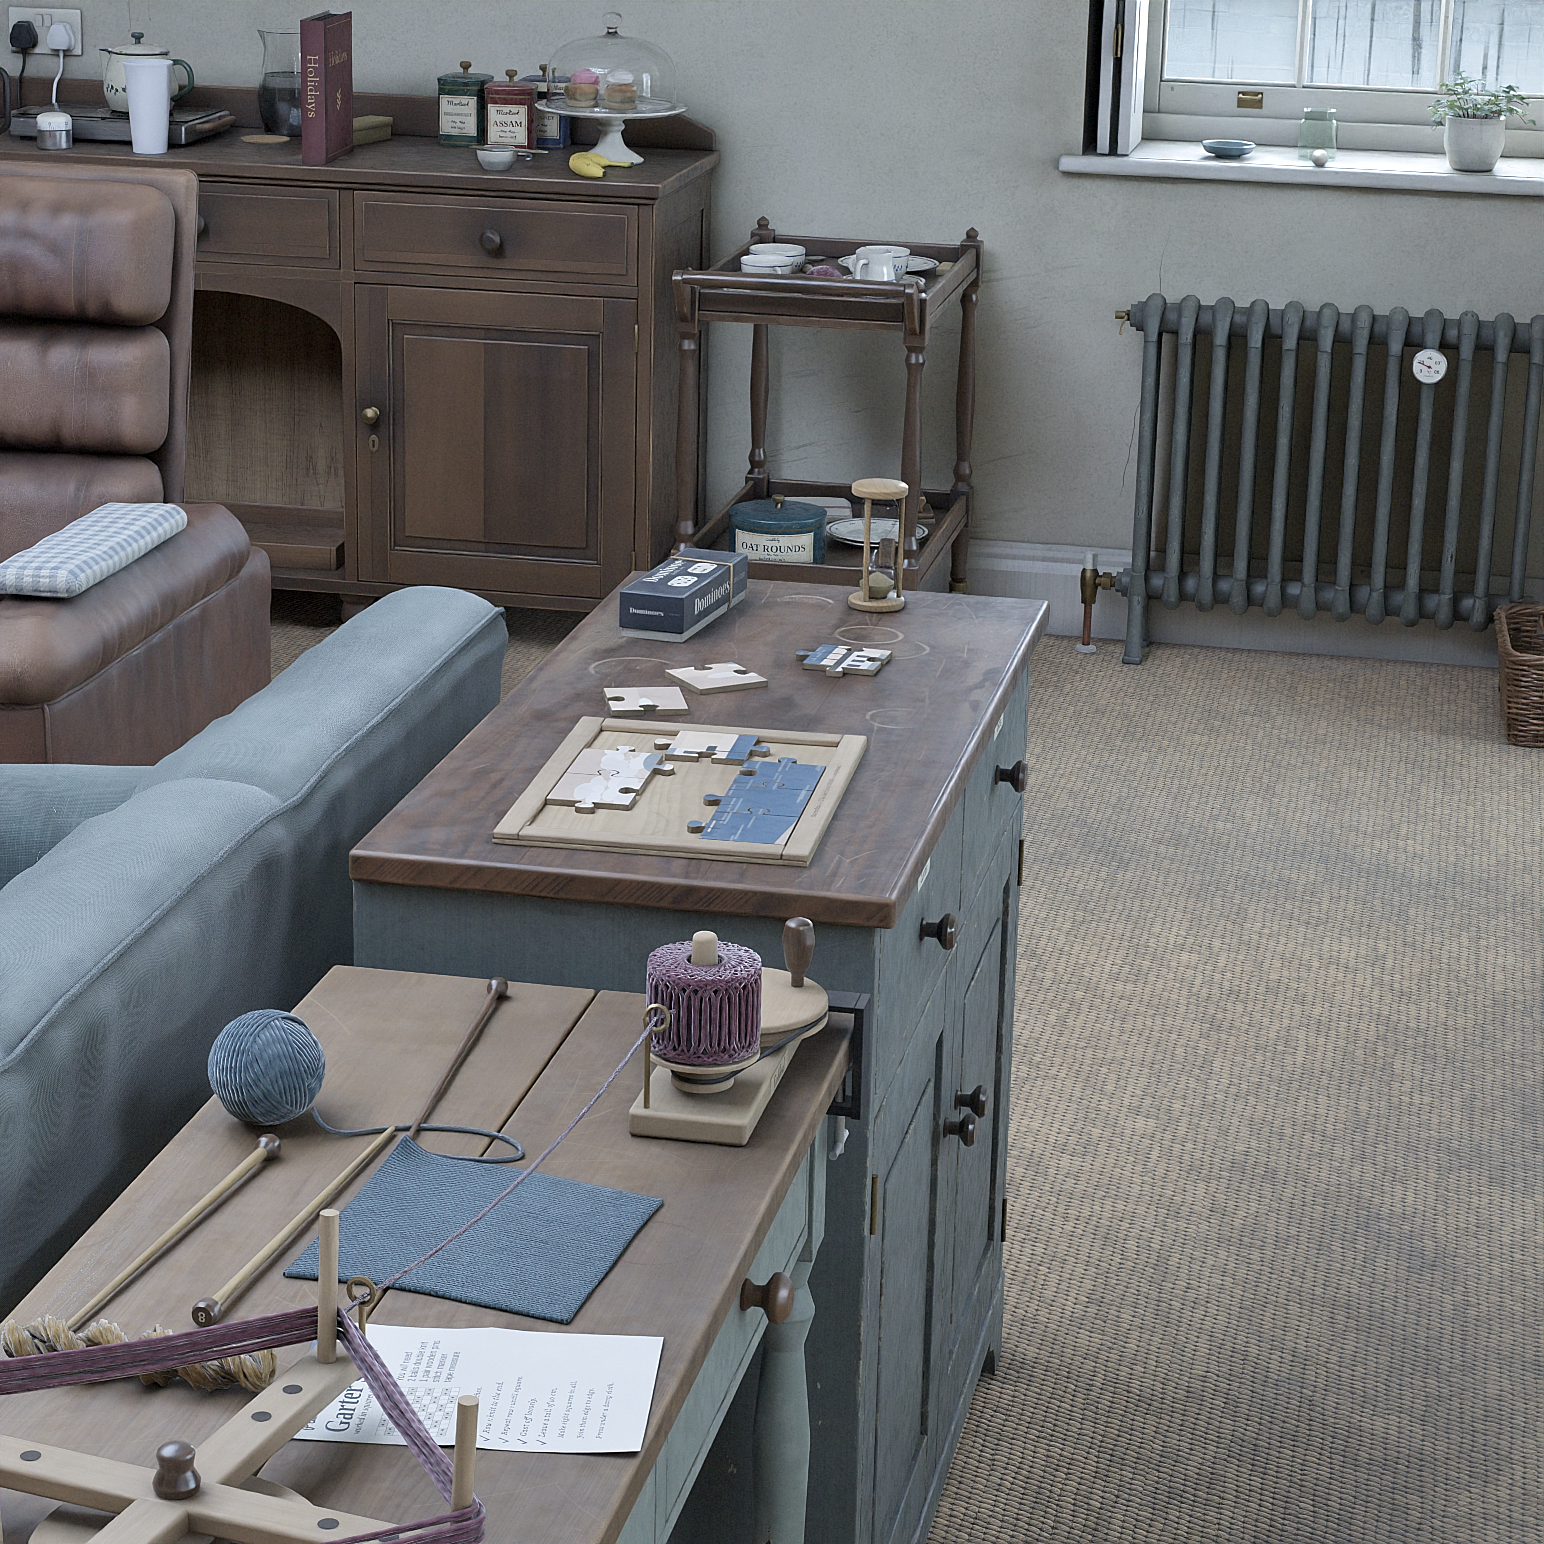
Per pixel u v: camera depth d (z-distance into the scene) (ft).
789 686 10.634
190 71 21.187
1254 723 20.170
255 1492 6.298
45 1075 7.915
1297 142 21.739
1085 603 21.483
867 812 9.475
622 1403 6.765
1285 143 21.755
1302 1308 12.917
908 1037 9.635
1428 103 21.575
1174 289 21.246
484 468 20.788
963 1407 11.503
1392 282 20.976
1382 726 20.173
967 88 21.147
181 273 16.303
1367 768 19.383
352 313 20.669
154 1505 6.056
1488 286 20.871
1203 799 18.775
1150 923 16.881
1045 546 21.840
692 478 19.780
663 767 9.710
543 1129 8.034
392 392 20.773
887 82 21.233
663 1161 7.877
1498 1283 13.158
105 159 20.623
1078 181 21.175
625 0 21.406
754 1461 8.967
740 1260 7.419
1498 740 19.959
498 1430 6.653
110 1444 6.573
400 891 9.116
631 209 20.149
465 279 20.472
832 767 9.741
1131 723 20.112
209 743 9.824
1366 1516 11.460
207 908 8.884
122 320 16.117
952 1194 10.843
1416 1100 14.844
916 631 11.281
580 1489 6.450
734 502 21.226
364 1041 8.523
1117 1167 14.102
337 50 20.538
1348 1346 12.630
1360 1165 14.178
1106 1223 13.588
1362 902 17.245
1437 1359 12.548
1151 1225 13.580
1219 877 17.555
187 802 9.208
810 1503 9.392
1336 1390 12.302
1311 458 20.810
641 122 21.462
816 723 10.266
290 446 22.554
